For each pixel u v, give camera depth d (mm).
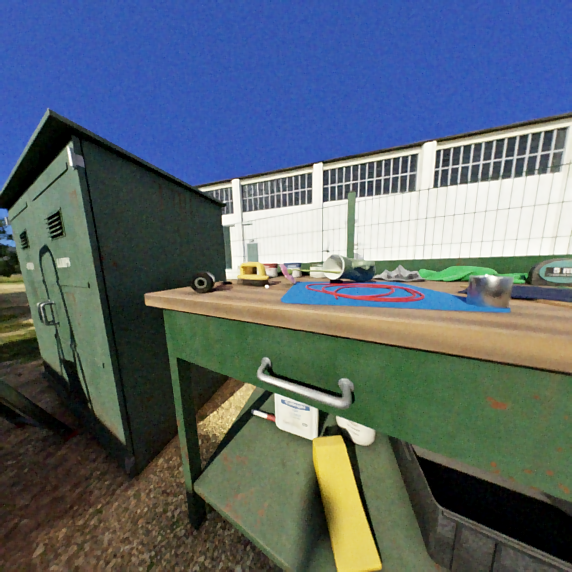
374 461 512
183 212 796
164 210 708
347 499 409
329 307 221
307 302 242
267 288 418
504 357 137
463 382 161
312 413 562
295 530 384
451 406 168
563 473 140
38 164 593
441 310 193
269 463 515
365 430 548
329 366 221
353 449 547
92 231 501
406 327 165
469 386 160
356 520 381
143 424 642
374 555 341
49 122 427
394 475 478
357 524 376
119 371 573
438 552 331
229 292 372
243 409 712
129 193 587
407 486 437
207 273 378
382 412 198
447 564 327
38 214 701
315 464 486
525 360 132
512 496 426
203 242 919
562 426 137
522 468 151
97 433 738
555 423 138
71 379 823
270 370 266
